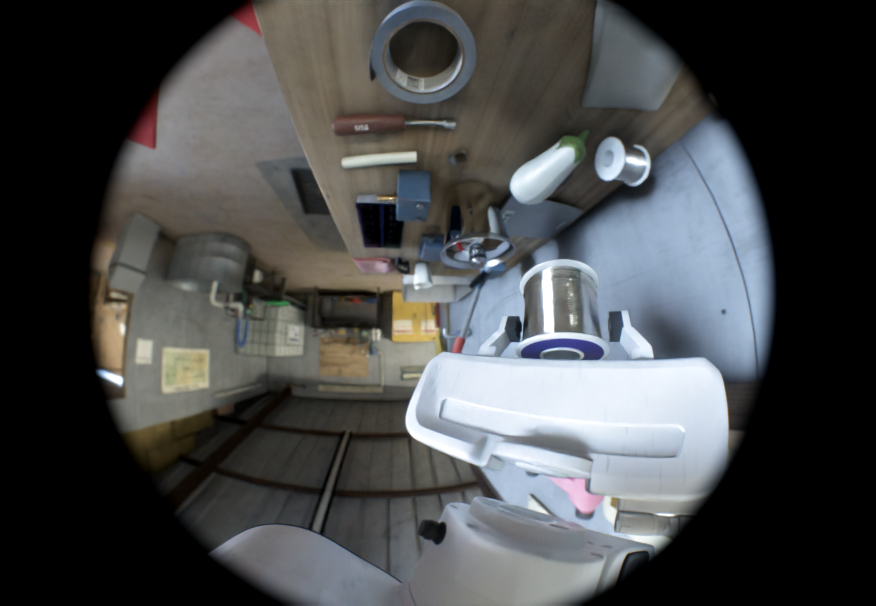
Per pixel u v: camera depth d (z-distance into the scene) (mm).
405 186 357
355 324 4205
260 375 3903
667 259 277
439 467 2521
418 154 335
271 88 679
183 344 1962
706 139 154
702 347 203
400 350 4813
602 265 447
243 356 3390
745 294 136
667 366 76
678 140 206
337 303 4849
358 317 4849
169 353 1689
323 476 2155
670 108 161
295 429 2937
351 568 55
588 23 105
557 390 106
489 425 114
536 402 108
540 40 140
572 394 100
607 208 415
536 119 253
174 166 865
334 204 453
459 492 2047
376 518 1622
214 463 1590
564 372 111
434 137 300
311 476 2083
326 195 419
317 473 2161
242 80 578
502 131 283
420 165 361
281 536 55
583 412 89
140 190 880
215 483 1423
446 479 2281
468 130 286
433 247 627
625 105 184
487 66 184
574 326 130
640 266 340
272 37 115
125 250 984
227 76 523
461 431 115
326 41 140
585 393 96
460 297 1592
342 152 314
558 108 228
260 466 1992
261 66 552
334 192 413
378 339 4256
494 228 361
